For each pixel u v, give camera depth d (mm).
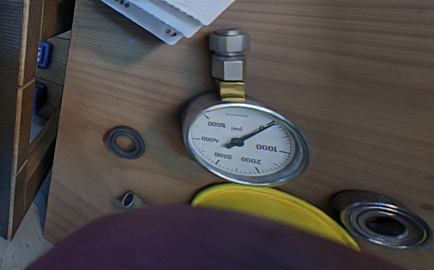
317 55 137
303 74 142
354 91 132
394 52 121
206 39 165
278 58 146
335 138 140
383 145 130
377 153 132
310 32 136
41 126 568
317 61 137
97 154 237
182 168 193
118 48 202
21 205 311
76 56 227
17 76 227
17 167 265
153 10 141
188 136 157
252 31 151
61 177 272
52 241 305
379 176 133
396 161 128
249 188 163
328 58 135
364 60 127
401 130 125
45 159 383
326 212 149
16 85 230
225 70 147
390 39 121
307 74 141
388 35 121
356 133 135
